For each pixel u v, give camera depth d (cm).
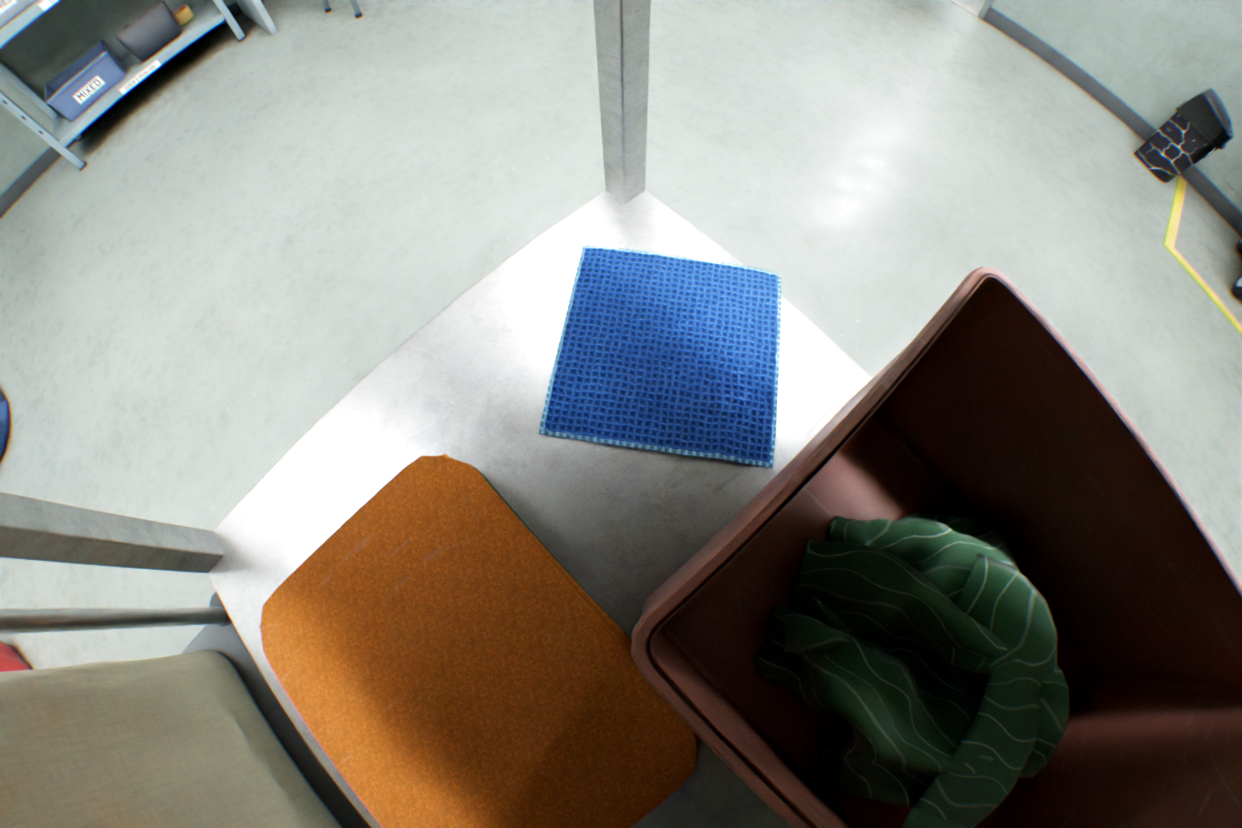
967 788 28.5
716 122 95.5
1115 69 97.5
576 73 102.1
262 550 45.4
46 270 94.8
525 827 33.8
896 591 35.7
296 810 41.2
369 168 94.2
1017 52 115.4
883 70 104.9
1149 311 82.4
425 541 41.3
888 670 34.0
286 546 45.6
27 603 65.1
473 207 88.8
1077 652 39.2
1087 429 26.4
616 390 49.7
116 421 77.7
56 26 85.6
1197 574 22.3
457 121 97.7
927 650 37.6
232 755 39.6
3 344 87.2
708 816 37.8
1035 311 25.7
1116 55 94.2
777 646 41.5
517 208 88.3
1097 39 95.6
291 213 91.5
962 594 35.1
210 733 39.1
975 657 31.8
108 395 79.7
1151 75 89.2
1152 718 27.7
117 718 29.7
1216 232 93.2
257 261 87.8
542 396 49.9
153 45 104.8
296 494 47.3
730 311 52.2
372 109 101.5
